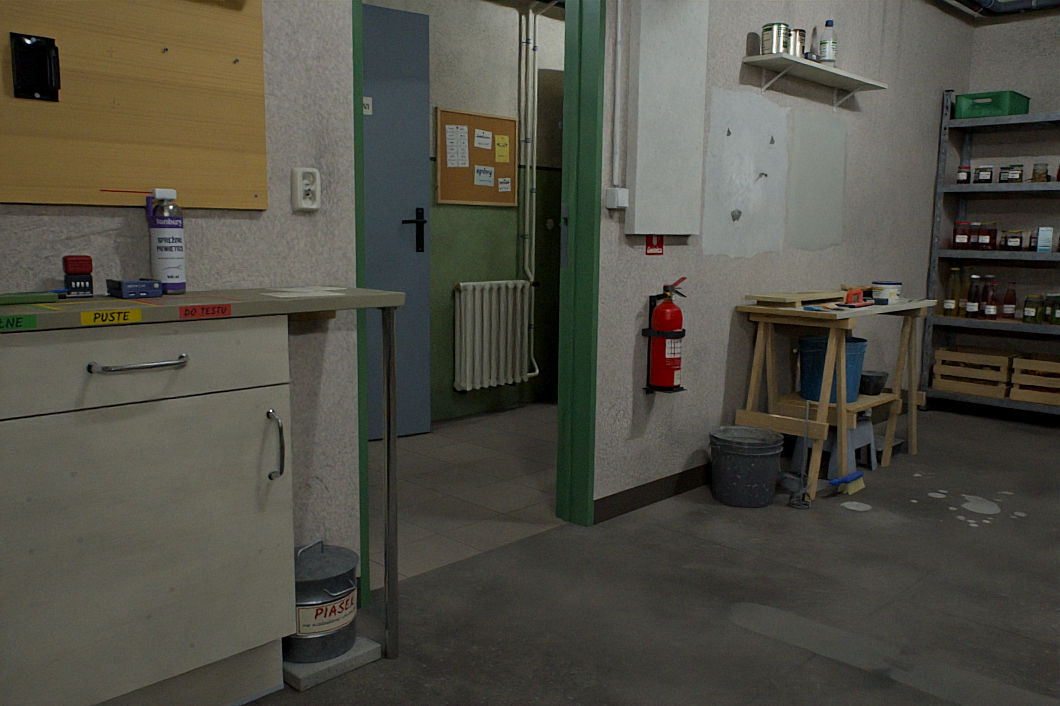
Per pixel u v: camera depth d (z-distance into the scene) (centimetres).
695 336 335.2
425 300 421.9
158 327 158.4
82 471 151.7
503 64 468.9
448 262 456.8
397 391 419.3
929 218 490.5
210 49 186.4
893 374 478.5
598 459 300.8
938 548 285.2
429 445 409.7
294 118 204.5
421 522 303.0
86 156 171.2
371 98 392.8
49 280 170.9
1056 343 492.0
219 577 172.6
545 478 358.5
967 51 503.3
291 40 201.7
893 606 240.4
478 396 483.0
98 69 171.0
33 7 161.8
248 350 171.6
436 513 312.7
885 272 455.7
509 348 474.2
